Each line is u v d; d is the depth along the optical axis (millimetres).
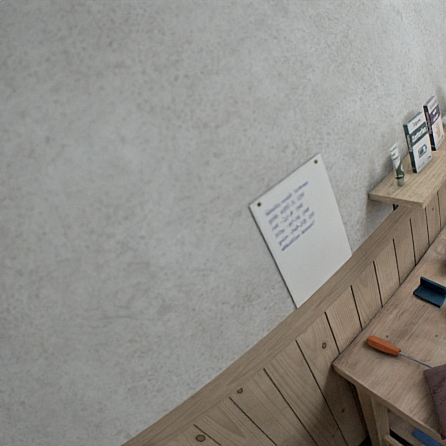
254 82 539
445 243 969
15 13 338
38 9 352
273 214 614
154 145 483
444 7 836
